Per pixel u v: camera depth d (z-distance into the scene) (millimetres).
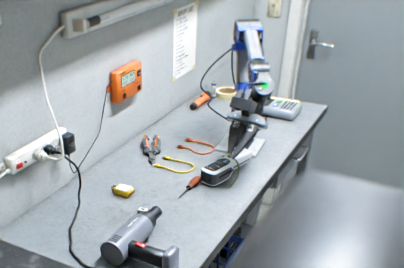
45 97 1434
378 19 2535
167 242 1395
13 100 1371
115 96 1758
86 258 1344
